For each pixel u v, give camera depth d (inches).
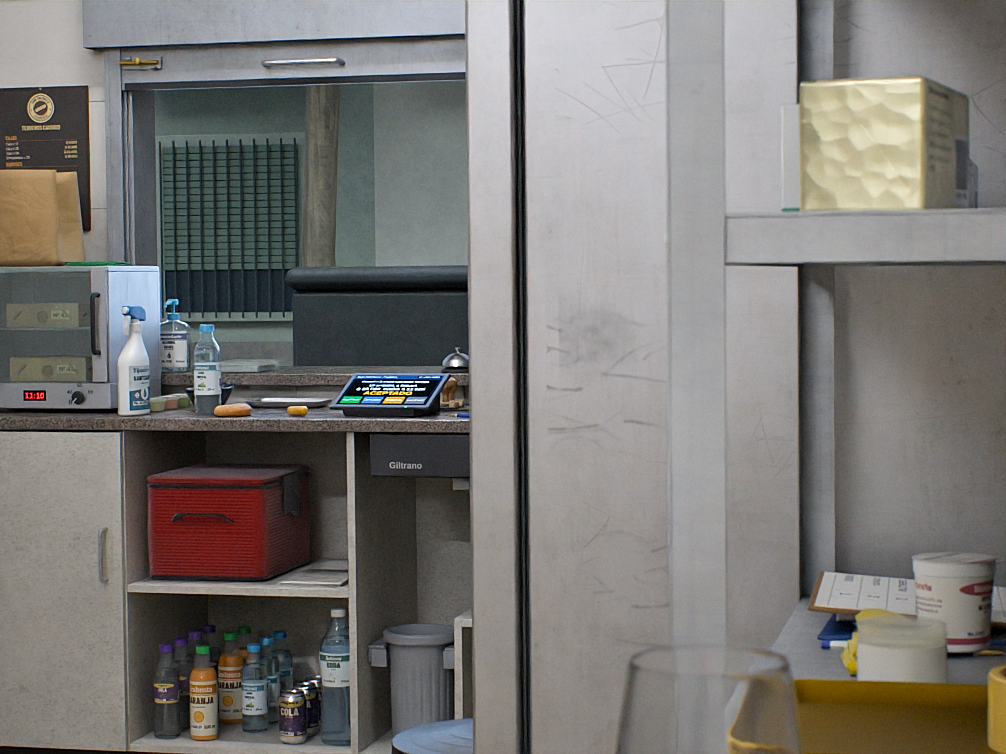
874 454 84.92
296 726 195.98
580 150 87.08
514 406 88.33
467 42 88.06
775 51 85.08
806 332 82.89
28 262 204.65
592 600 87.84
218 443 216.02
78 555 196.75
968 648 69.09
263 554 197.25
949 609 68.97
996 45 83.11
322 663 195.67
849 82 51.64
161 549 199.09
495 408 88.49
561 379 87.71
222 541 197.62
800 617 77.83
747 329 85.85
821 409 82.90
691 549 49.38
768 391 85.78
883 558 85.03
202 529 198.00
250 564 197.18
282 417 193.33
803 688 60.08
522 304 88.52
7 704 199.10
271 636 215.68
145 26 213.39
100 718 197.01
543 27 87.19
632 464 87.19
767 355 85.72
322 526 213.89
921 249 47.98
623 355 87.07
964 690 59.15
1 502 198.28
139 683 199.59
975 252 47.71
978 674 66.45
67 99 218.54
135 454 198.64
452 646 193.91
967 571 68.74
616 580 87.57
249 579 197.19
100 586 196.39
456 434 188.67
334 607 214.00
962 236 47.76
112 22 214.18
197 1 212.01
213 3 211.63
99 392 201.36
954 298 83.93
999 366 83.65
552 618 88.27
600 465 87.50
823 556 83.15
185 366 218.15
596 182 86.99
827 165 51.93
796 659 69.36
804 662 68.81
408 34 207.20
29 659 198.37
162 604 205.11
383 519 200.17
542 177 87.49
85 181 218.51
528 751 89.57
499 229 88.09
